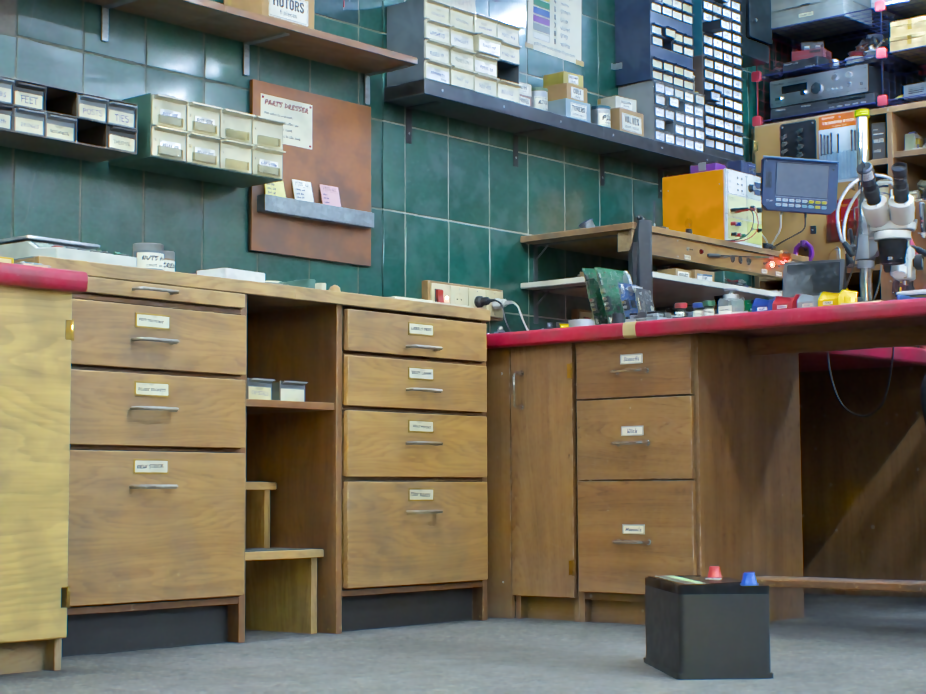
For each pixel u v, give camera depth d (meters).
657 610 3.436
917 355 5.397
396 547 4.452
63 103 4.171
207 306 4.044
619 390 4.599
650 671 3.371
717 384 4.528
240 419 4.073
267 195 4.756
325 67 5.028
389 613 4.500
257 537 4.453
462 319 4.776
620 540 4.522
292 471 4.437
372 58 4.961
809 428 5.957
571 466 4.686
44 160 4.259
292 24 4.657
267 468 4.500
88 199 4.354
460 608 4.714
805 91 6.646
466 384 4.701
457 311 4.697
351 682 3.196
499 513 4.844
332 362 4.367
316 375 4.402
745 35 6.547
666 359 4.507
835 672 3.338
